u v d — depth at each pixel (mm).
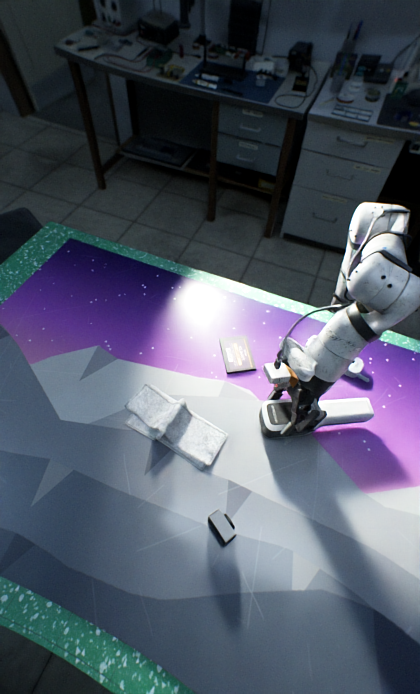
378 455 727
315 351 601
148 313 911
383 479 700
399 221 719
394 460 723
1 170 2578
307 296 2024
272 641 555
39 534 618
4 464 681
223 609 571
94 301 925
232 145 1927
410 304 512
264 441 731
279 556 616
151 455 704
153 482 675
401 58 1930
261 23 2014
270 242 2281
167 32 1997
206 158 2530
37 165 2645
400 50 1915
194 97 2389
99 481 672
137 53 1958
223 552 615
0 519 629
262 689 531
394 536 644
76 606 567
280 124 1763
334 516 657
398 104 1740
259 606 576
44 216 2313
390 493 686
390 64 1883
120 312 908
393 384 826
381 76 1844
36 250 1027
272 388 803
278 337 888
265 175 2445
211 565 604
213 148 1991
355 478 698
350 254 843
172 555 609
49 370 802
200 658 541
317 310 623
